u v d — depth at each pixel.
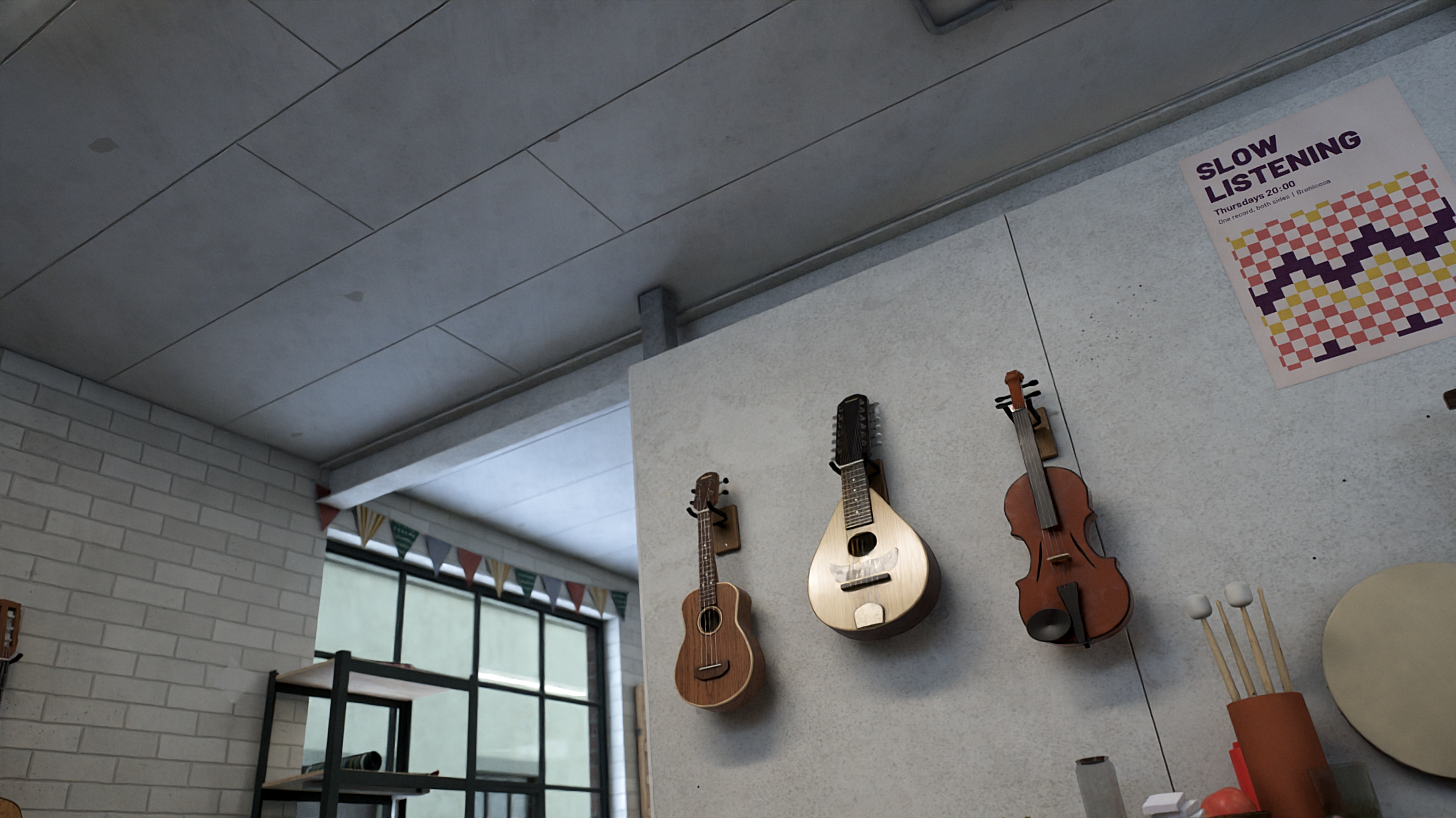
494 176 2.403
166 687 2.942
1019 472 2.071
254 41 1.983
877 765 1.997
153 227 2.446
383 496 3.946
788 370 2.491
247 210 2.424
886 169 2.520
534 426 3.262
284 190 2.374
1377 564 1.677
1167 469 1.916
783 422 2.439
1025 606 1.844
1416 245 1.831
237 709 3.116
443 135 2.263
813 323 2.505
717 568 2.380
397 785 3.093
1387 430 1.744
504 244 2.642
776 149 2.413
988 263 2.301
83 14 1.889
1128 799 1.741
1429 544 1.649
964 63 2.221
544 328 3.027
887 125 2.376
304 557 3.522
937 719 1.968
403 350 3.061
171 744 2.901
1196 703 1.741
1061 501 1.883
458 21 1.987
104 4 1.874
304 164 2.303
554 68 2.119
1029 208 2.298
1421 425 1.719
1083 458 2.011
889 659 2.068
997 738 1.895
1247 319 1.942
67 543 2.826
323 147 2.260
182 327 2.838
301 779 2.977
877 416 2.304
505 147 2.317
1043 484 1.896
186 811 2.877
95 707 2.751
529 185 2.444
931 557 1.988
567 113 2.240
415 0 1.933
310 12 1.934
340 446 3.598
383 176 2.364
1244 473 1.840
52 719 2.647
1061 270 2.195
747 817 2.102
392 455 3.592
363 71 2.077
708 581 2.229
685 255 2.763
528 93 2.175
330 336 2.954
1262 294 1.945
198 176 2.304
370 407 3.361
